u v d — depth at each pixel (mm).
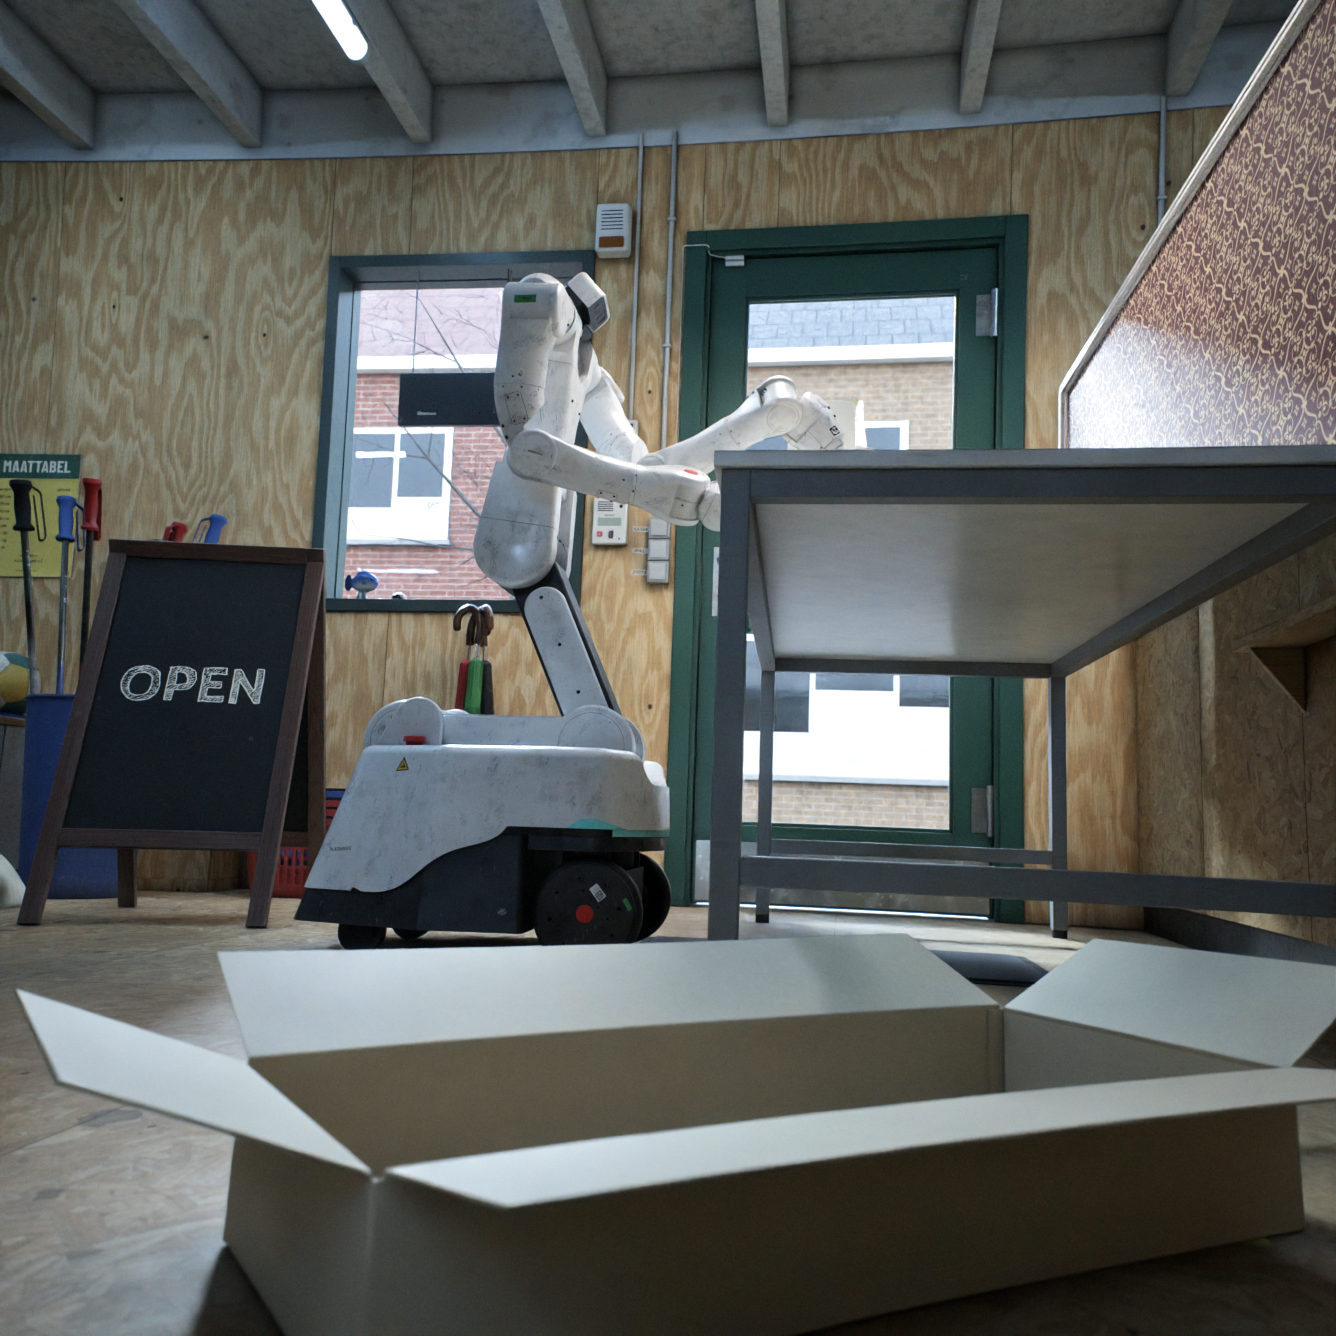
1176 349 2297
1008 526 1729
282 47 3890
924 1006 1036
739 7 3607
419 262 3956
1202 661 2834
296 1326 586
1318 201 1708
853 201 3782
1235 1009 948
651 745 3657
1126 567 1971
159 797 2667
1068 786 3469
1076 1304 686
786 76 3704
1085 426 2999
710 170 3863
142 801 2663
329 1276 553
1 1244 734
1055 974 1103
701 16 3650
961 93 3700
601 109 3848
